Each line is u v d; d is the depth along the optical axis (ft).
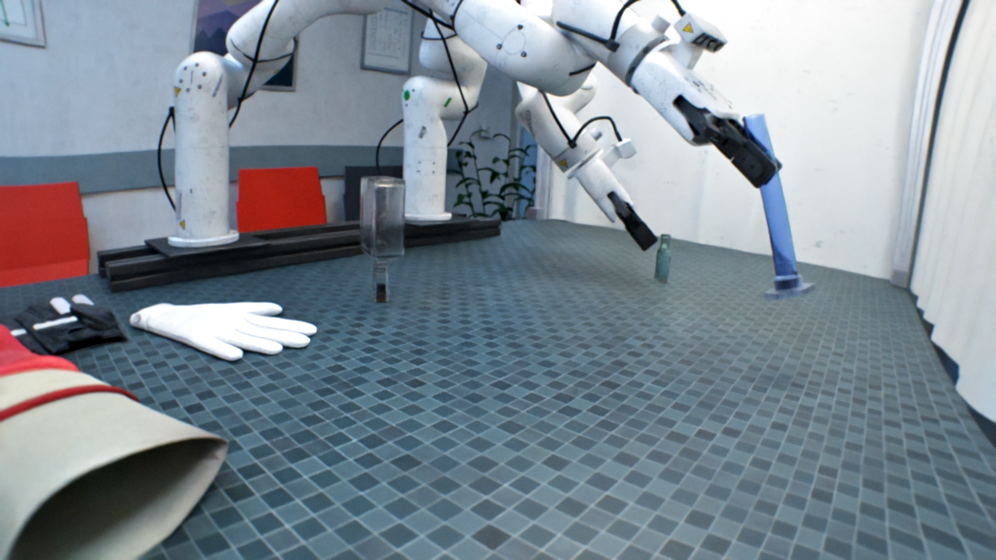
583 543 0.838
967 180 1.994
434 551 0.809
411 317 2.061
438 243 3.706
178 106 2.336
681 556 0.785
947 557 0.721
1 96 4.385
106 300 1.969
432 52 3.413
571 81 1.945
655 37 1.642
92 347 1.453
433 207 3.730
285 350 1.642
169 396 1.236
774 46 3.692
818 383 1.492
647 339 1.919
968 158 2.002
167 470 0.875
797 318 2.234
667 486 1.004
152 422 0.808
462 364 1.630
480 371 1.584
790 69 3.644
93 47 4.940
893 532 0.773
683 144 4.430
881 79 3.135
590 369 1.628
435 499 0.958
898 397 1.344
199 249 2.406
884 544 0.745
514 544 0.837
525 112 2.656
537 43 1.709
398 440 1.167
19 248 4.429
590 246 3.900
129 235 5.848
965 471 0.958
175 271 2.342
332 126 7.980
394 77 8.682
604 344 1.855
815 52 3.444
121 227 5.740
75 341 1.406
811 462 1.040
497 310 2.209
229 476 0.946
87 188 5.235
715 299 2.534
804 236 3.790
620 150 2.606
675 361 1.705
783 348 1.830
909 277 8.850
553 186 5.426
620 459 1.116
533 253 3.506
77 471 0.576
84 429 0.692
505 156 11.283
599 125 4.964
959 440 1.085
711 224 4.332
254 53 2.377
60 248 4.767
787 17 3.554
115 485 0.823
